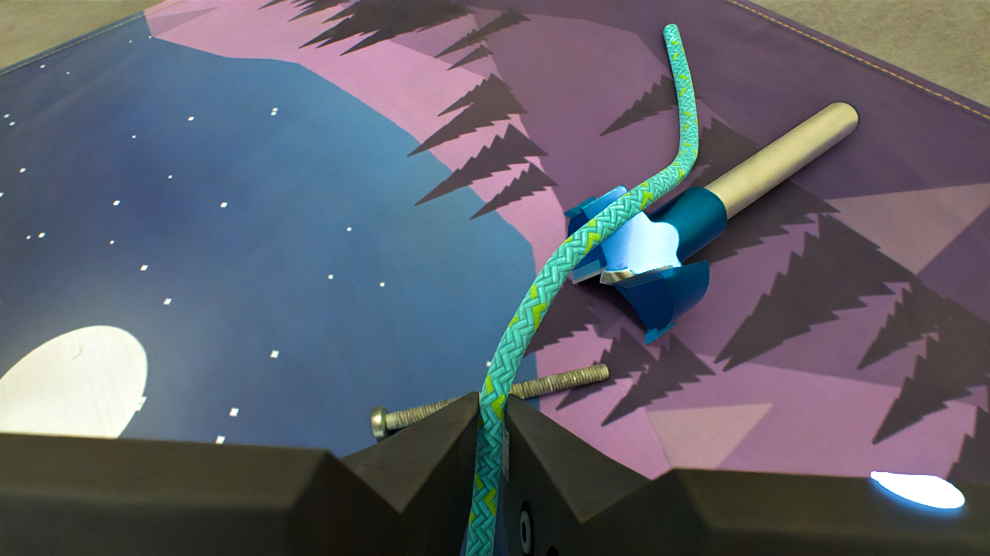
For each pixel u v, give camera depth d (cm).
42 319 14.9
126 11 25.1
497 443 9.9
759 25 18.8
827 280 12.8
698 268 11.0
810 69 17.2
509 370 9.8
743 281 13.0
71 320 14.7
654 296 11.3
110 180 18.0
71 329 14.6
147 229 16.4
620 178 15.4
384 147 17.4
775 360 11.8
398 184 16.3
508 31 20.4
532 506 7.2
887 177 14.3
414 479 6.0
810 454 10.6
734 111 16.5
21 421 13.1
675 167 12.8
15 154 19.5
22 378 13.8
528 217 15.0
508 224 14.9
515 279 13.8
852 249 13.2
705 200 12.4
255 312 14.2
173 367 13.5
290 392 12.7
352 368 12.9
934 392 11.0
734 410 11.3
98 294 15.2
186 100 20.2
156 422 12.7
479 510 9.8
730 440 11.0
